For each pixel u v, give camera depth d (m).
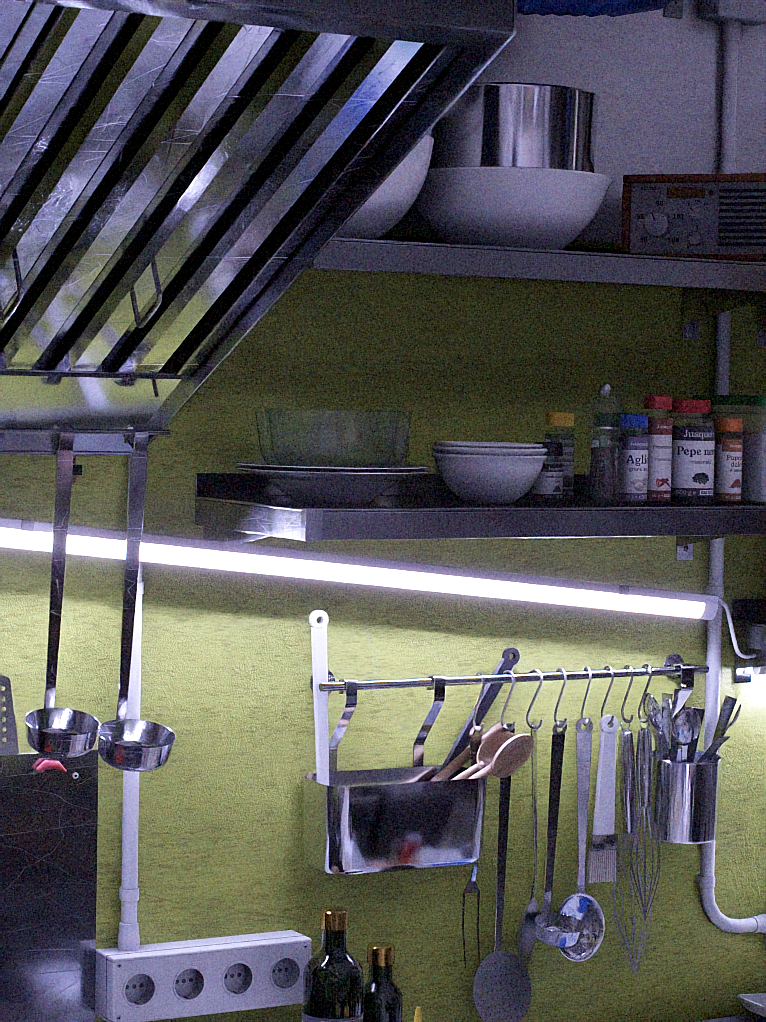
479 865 3.159
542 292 3.159
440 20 2.031
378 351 3.043
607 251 3.201
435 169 2.860
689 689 3.244
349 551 3.038
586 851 3.242
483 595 3.083
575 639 3.215
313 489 2.786
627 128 3.212
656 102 3.233
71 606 2.857
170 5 1.950
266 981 2.951
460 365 3.104
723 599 3.333
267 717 2.993
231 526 2.835
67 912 2.873
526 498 3.060
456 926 3.147
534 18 3.131
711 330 3.298
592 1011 3.262
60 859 2.864
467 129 2.856
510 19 2.065
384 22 2.022
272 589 2.987
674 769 3.200
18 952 2.844
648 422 2.946
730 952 3.374
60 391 2.612
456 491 2.882
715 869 3.352
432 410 3.087
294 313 2.982
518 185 2.832
